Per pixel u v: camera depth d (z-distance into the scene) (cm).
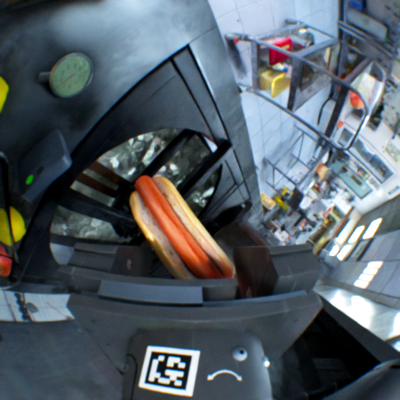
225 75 36.4
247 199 102.3
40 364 18.7
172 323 6.0
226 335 6.1
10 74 10.8
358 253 379.9
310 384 81.2
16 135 16.7
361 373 75.4
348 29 141.8
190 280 7.7
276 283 8.4
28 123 17.4
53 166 17.8
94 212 33.1
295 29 93.1
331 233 580.6
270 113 192.2
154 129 34.9
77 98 21.0
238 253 16.3
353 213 592.5
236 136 55.3
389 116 233.6
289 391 73.2
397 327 71.0
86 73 18.6
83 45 16.2
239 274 15.6
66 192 26.8
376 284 202.8
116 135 30.1
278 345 7.8
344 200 616.6
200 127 43.0
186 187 51.6
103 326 6.3
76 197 28.6
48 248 32.7
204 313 6.3
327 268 483.9
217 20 80.8
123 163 55.6
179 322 6.0
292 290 8.8
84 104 22.4
